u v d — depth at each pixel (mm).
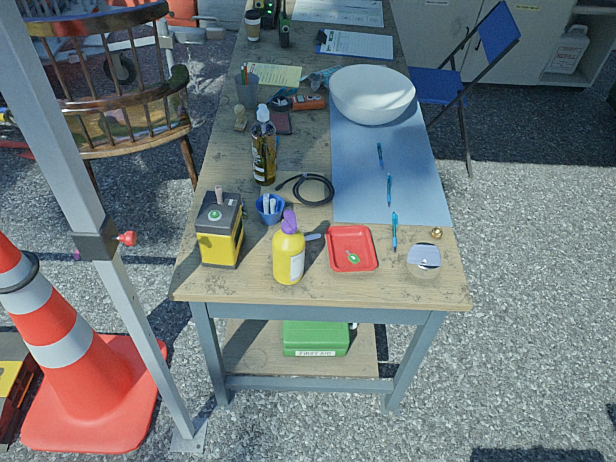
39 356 1214
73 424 1463
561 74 3181
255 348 1516
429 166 1341
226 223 945
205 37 2643
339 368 1482
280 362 1487
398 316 1120
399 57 1809
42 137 568
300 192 1231
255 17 1765
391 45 1866
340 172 1302
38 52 2348
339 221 1168
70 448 1420
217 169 1287
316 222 1164
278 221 1152
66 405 1425
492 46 2037
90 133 1901
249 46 1811
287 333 1449
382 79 1542
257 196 1220
